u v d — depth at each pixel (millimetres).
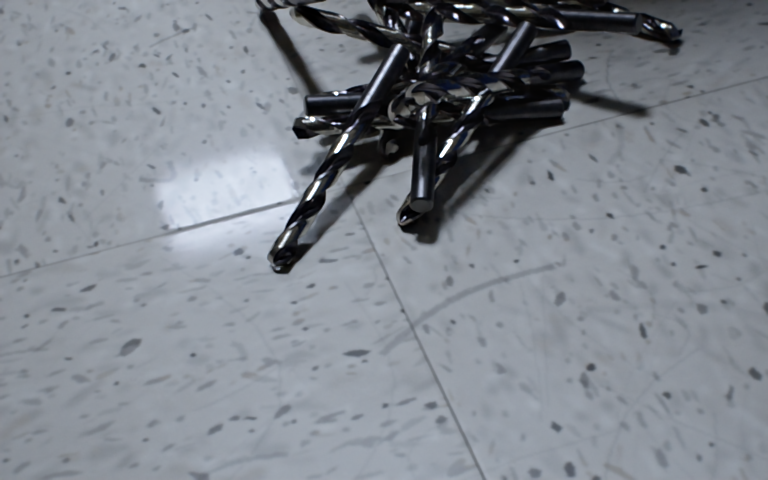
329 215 618
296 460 502
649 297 555
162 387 539
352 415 518
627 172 623
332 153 613
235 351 552
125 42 759
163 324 569
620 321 546
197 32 761
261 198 633
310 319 563
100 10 792
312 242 603
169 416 526
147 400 534
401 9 711
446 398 520
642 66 693
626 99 671
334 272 586
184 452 510
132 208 635
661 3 741
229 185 643
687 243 580
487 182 627
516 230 597
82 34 771
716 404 506
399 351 543
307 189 604
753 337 532
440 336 548
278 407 525
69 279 598
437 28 666
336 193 630
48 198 648
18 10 801
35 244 620
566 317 550
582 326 545
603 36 719
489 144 651
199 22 770
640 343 535
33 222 633
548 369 528
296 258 595
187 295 582
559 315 552
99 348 560
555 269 574
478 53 658
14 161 675
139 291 587
